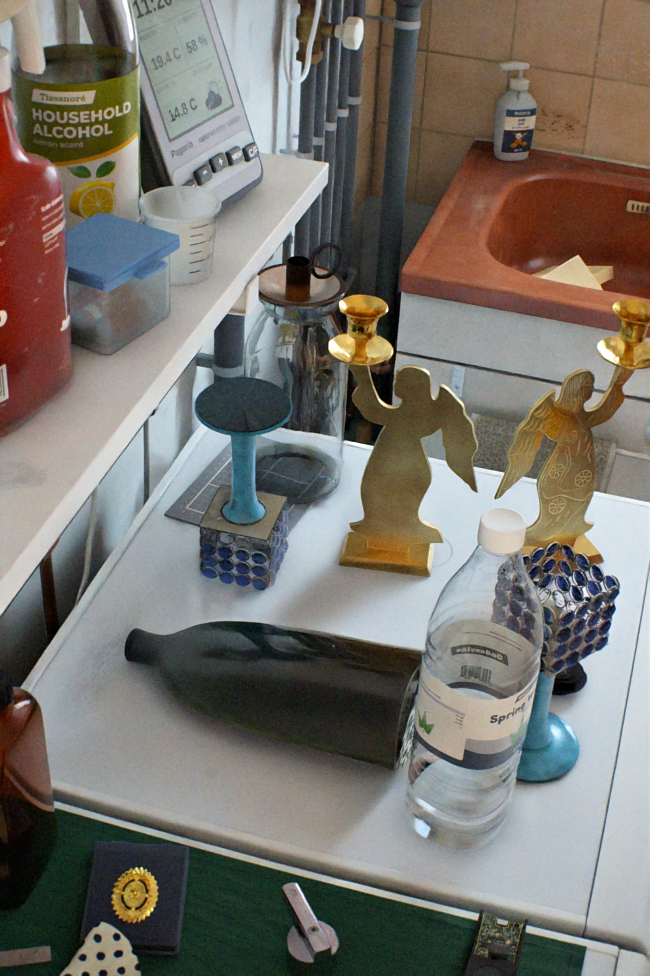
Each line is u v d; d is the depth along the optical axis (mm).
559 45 2296
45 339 729
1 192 657
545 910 1055
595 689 1267
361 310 1267
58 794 1139
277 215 974
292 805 1136
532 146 2413
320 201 2259
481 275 1995
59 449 722
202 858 1084
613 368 1981
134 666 1264
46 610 1402
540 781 1170
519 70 2285
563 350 1988
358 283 2680
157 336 824
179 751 1180
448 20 2328
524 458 1321
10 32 1120
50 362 740
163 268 796
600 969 1011
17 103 819
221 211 975
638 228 2355
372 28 2320
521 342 2001
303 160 1060
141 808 1123
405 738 1140
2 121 651
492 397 2067
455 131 2443
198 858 1083
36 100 805
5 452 717
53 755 1167
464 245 2075
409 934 1032
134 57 846
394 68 2147
